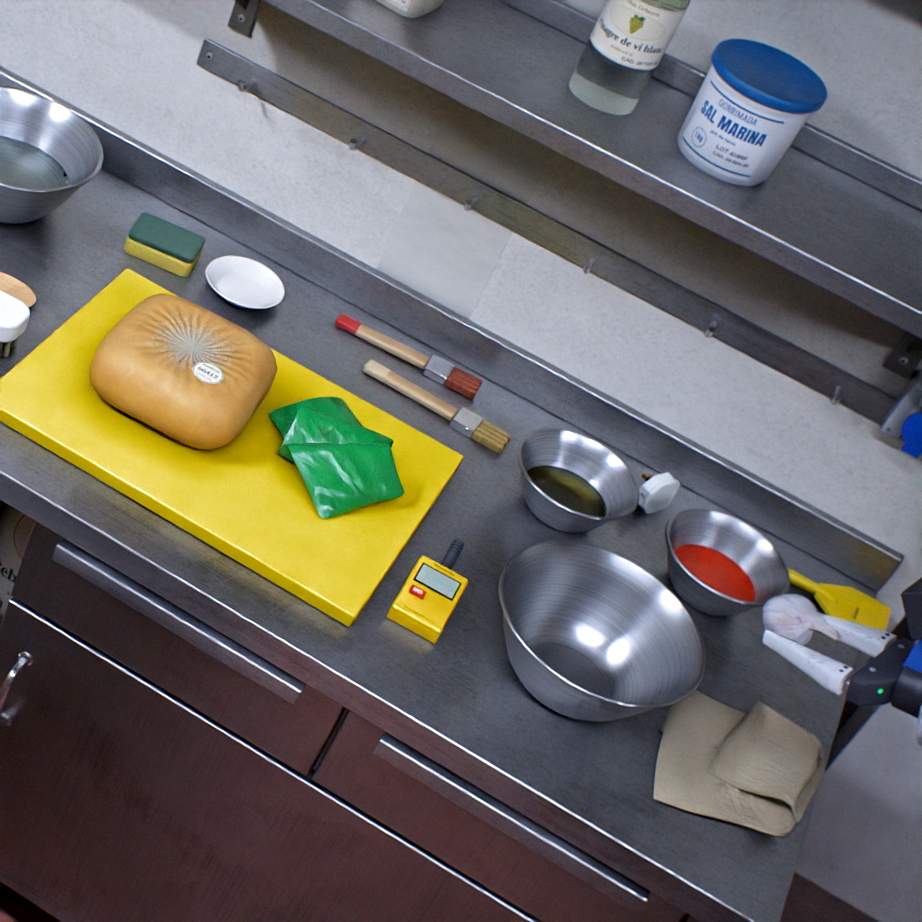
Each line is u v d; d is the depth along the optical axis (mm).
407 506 2116
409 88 2247
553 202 2232
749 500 2293
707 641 2113
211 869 2220
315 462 2075
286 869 2154
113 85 2456
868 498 2231
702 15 2030
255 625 1934
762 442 2261
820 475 2246
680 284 2207
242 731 2070
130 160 2485
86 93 2483
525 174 2230
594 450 2233
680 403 2288
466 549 2118
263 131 2379
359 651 1944
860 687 1647
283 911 2195
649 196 1913
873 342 2127
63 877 2373
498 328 2360
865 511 2242
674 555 2105
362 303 2422
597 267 2242
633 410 2318
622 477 2209
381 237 2375
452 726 1899
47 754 2260
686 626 1976
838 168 2028
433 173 2284
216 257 2427
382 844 2054
